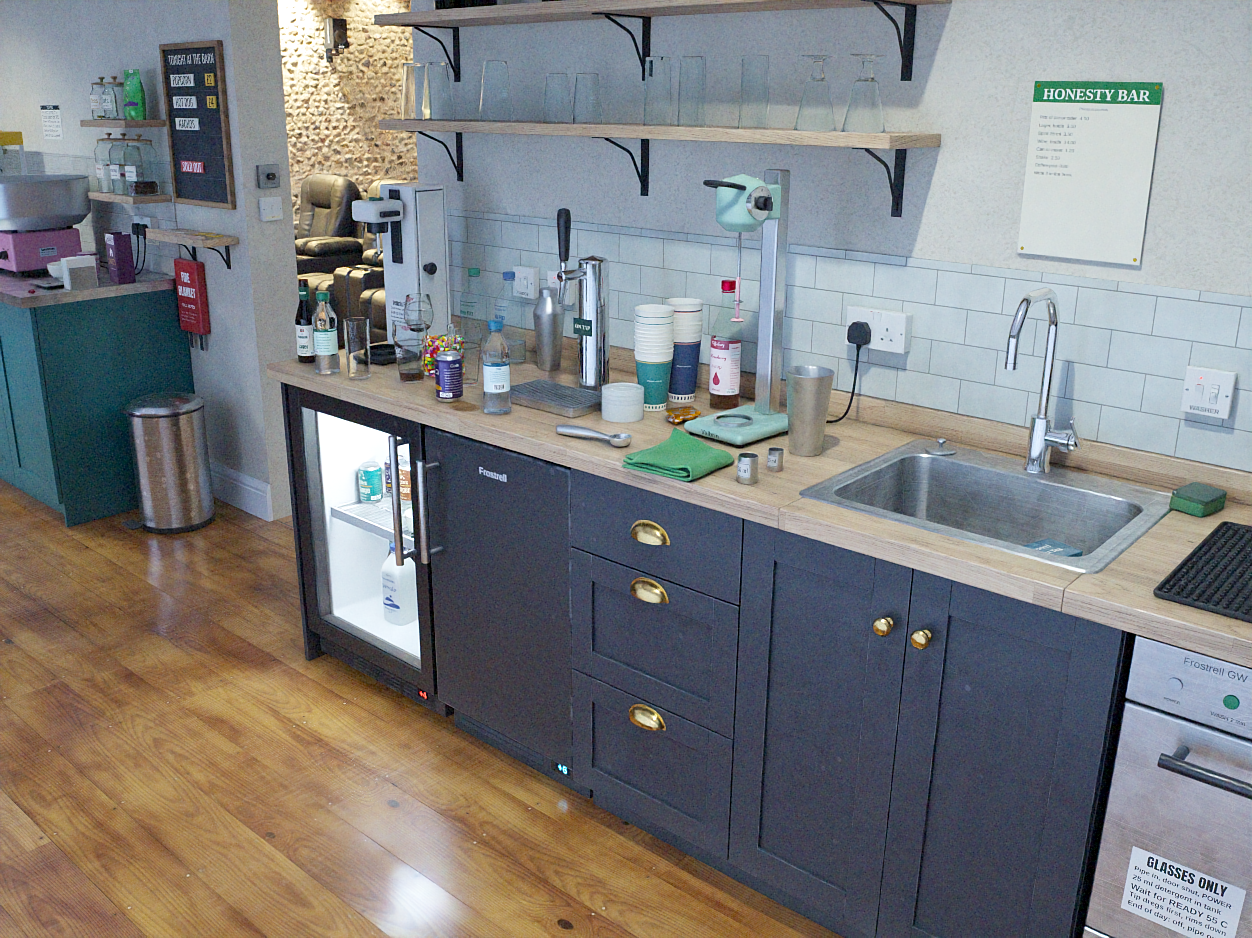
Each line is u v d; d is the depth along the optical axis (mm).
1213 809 1653
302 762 2858
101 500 4474
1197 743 1648
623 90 2822
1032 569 1763
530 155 3088
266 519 4484
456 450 2663
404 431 2784
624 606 2384
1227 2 1898
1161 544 1865
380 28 9157
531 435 2440
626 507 2302
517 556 2602
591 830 2605
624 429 2489
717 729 2274
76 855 2484
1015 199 2228
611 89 2847
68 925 2268
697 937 2269
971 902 1966
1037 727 1805
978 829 1923
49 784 2742
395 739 2968
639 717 2386
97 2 4520
